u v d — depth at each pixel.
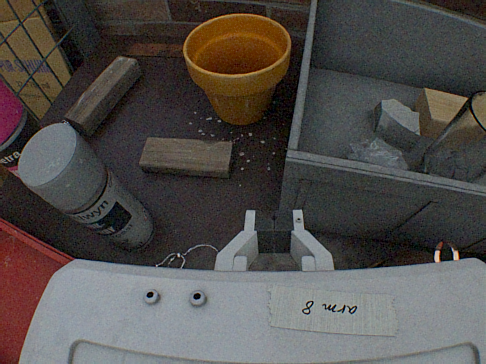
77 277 0.108
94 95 0.452
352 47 0.433
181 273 0.111
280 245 0.146
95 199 0.240
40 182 0.189
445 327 0.080
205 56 0.411
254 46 0.424
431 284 0.096
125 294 0.102
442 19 0.339
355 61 0.456
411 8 0.342
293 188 0.268
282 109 0.464
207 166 0.393
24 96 0.790
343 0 0.365
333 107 0.445
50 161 0.197
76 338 0.085
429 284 0.096
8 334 0.285
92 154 0.231
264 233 0.142
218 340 0.087
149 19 0.595
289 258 0.350
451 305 0.087
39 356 0.077
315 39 0.438
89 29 0.584
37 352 0.078
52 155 0.200
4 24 0.555
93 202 0.239
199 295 0.099
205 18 0.567
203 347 0.085
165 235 0.370
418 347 0.077
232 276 0.109
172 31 0.616
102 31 0.650
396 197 0.240
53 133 0.211
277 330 0.089
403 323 0.085
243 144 0.434
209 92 0.363
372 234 0.332
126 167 0.423
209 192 0.398
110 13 0.594
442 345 0.075
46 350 0.079
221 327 0.091
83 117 0.429
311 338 0.085
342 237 0.360
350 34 0.413
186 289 0.104
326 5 0.379
